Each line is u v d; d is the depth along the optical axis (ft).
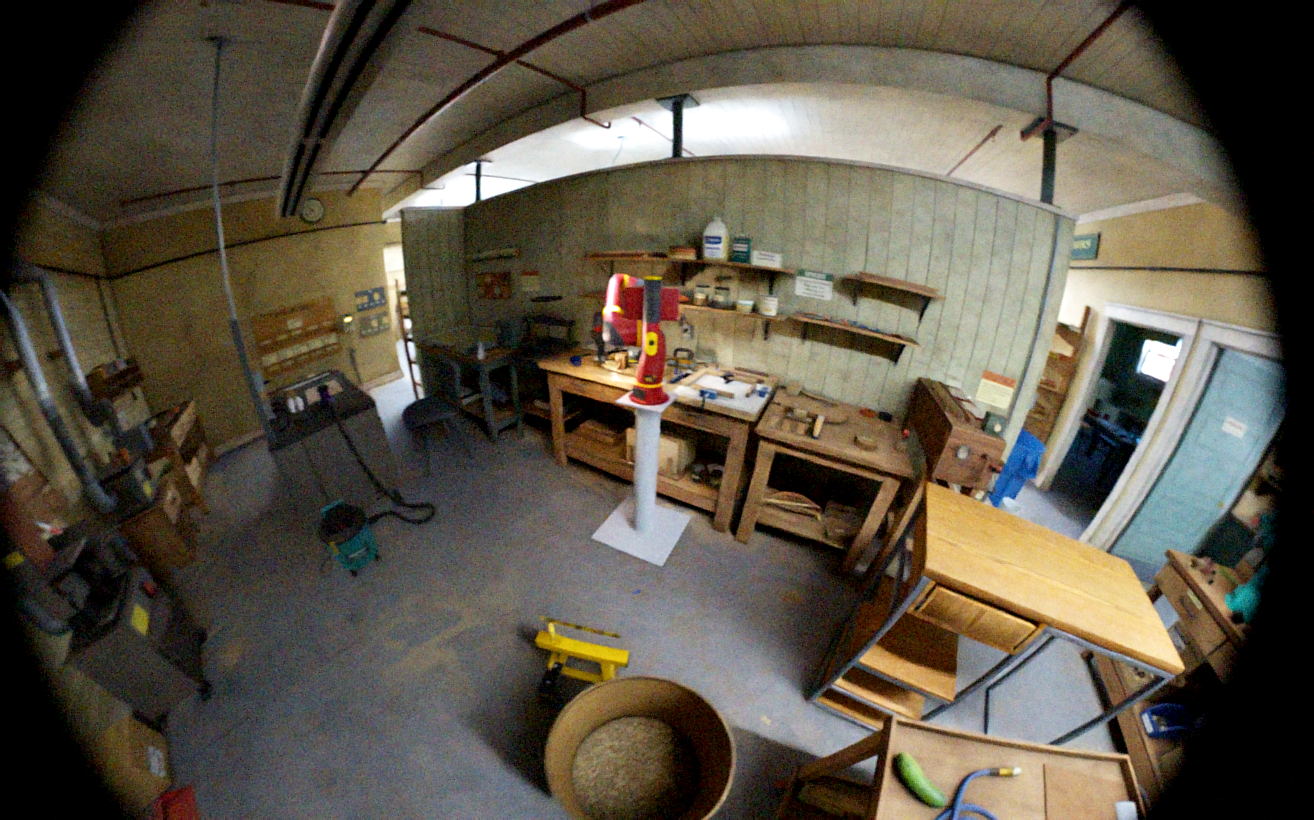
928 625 2.904
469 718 3.244
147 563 2.563
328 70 2.106
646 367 5.370
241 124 2.983
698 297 6.890
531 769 2.735
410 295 10.285
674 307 5.164
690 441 7.742
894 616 2.381
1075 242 5.008
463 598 5.173
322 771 1.827
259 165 5.073
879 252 5.090
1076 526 4.904
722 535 6.898
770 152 10.687
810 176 5.203
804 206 5.548
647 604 5.378
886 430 5.390
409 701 3.237
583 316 9.687
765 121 7.868
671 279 7.825
